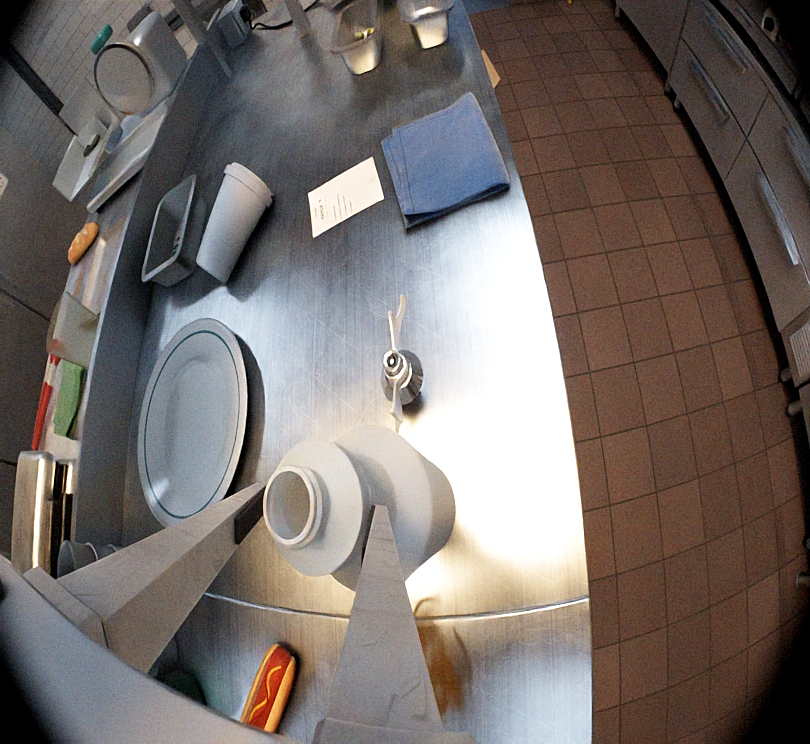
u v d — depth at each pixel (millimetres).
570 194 1382
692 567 845
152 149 607
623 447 1050
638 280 1189
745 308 996
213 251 474
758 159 792
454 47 548
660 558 899
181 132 692
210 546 98
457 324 393
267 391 442
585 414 1125
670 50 1162
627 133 1386
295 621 345
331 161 537
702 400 986
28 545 378
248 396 449
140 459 459
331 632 332
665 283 1148
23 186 1178
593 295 1232
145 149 745
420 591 322
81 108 698
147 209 592
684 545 878
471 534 325
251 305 495
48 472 436
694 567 842
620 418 1080
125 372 520
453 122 469
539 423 337
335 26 574
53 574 384
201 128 745
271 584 365
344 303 446
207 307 527
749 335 965
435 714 50
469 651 291
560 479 315
